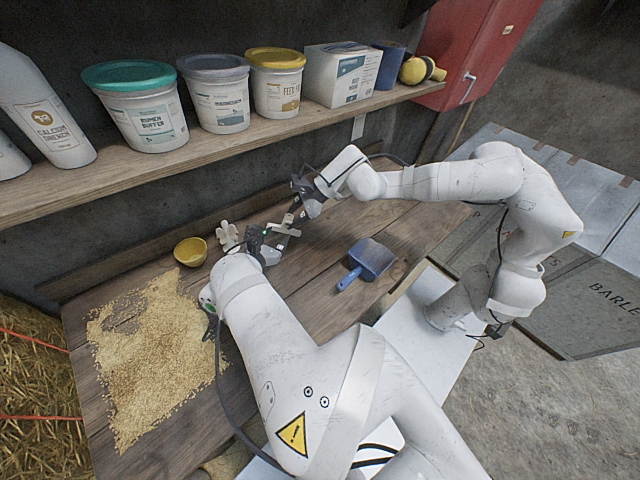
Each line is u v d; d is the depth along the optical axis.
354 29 0.764
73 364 0.587
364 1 0.724
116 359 0.600
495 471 1.160
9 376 0.469
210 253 0.832
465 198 0.481
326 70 0.619
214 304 0.437
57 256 0.620
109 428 0.516
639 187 1.259
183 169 0.468
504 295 0.552
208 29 0.524
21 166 0.388
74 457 0.509
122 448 0.496
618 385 1.465
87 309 0.675
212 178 0.775
